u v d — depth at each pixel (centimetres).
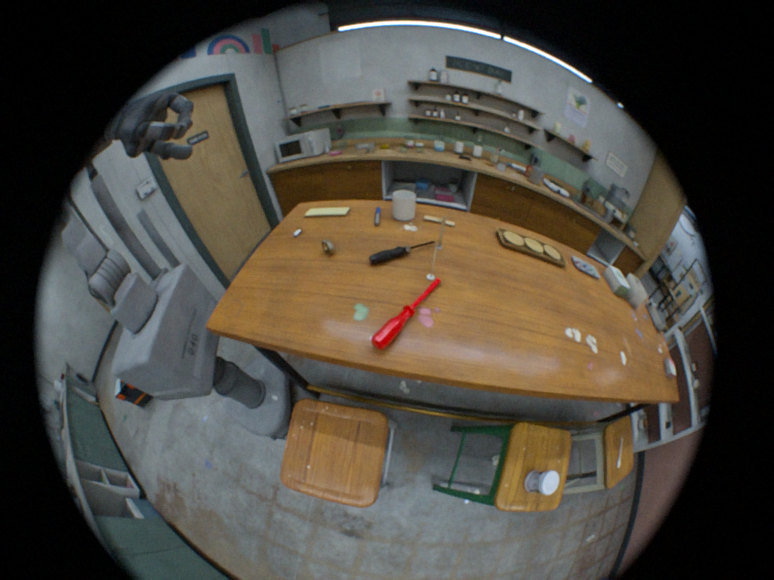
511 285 49.6
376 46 51.6
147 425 113.0
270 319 47.9
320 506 95.6
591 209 100.9
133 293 28.3
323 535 85.4
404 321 42.8
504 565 60.5
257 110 90.3
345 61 69.1
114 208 17.0
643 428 60.9
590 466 81.4
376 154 130.1
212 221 117.8
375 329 44.7
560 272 52.8
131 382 34.6
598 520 51.1
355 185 157.2
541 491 35.7
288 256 59.8
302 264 57.0
